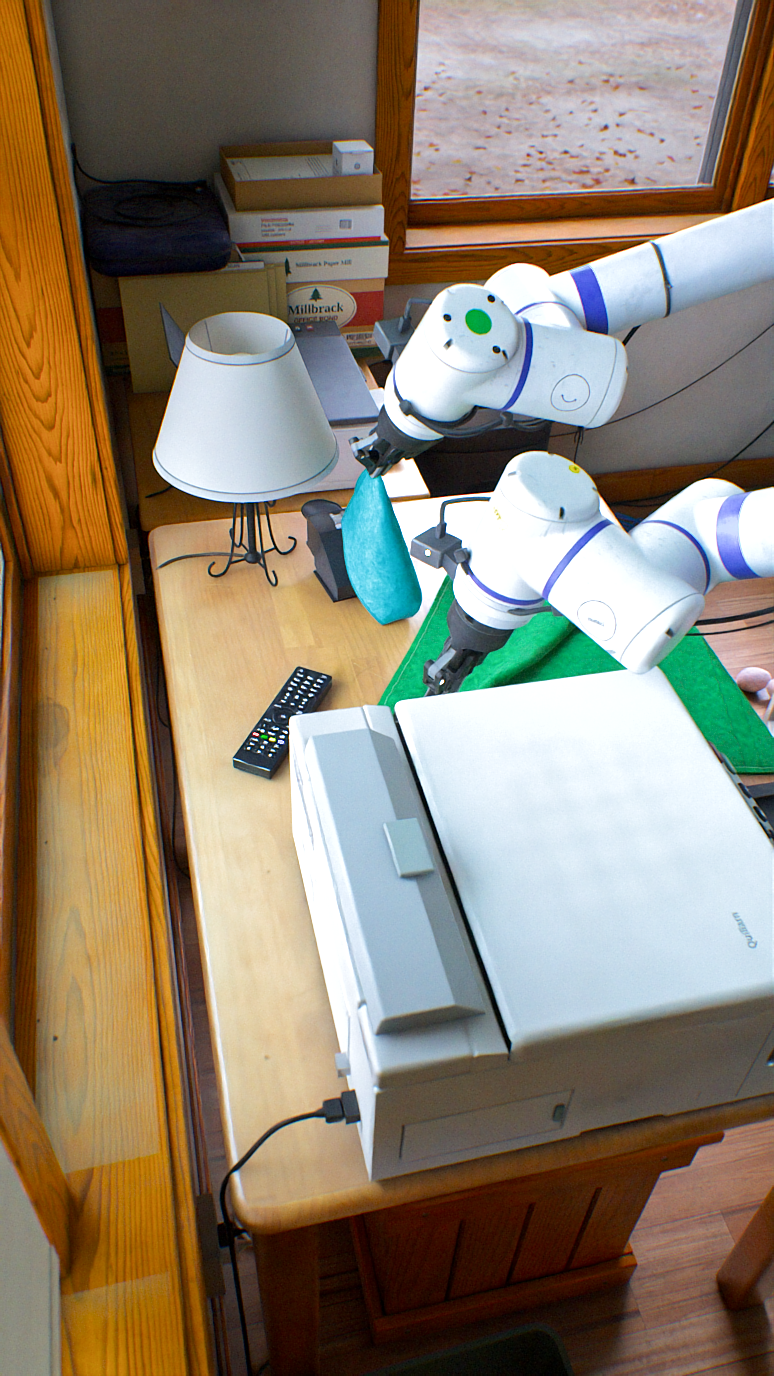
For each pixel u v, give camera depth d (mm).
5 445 1387
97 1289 841
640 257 1224
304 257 2184
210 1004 1063
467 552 1101
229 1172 943
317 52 2193
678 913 915
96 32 2082
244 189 2081
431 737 1063
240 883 1169
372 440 1299
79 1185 899
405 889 898
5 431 1374
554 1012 841
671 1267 1589
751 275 1230
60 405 1368
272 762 1278
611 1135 975
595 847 966
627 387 2902
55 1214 814
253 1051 1024
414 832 936
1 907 1041
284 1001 1064
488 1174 952
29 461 1409
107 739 1286
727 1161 1709
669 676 1440
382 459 1341
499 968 870
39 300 1275
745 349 2907
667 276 1219
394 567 1460
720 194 2735
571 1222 1392
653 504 3131
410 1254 1335
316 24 2159
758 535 1013
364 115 2293
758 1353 1509
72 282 1275
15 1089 725
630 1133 977
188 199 2144
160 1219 881
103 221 2041
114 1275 848
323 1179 937
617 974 869
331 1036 1038
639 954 884
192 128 2234
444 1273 1411
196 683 1406
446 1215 1230
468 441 2553
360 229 2165
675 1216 1644
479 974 878
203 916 1137
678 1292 1564
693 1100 972
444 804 998
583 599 1018
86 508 1475
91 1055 986
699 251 1214
